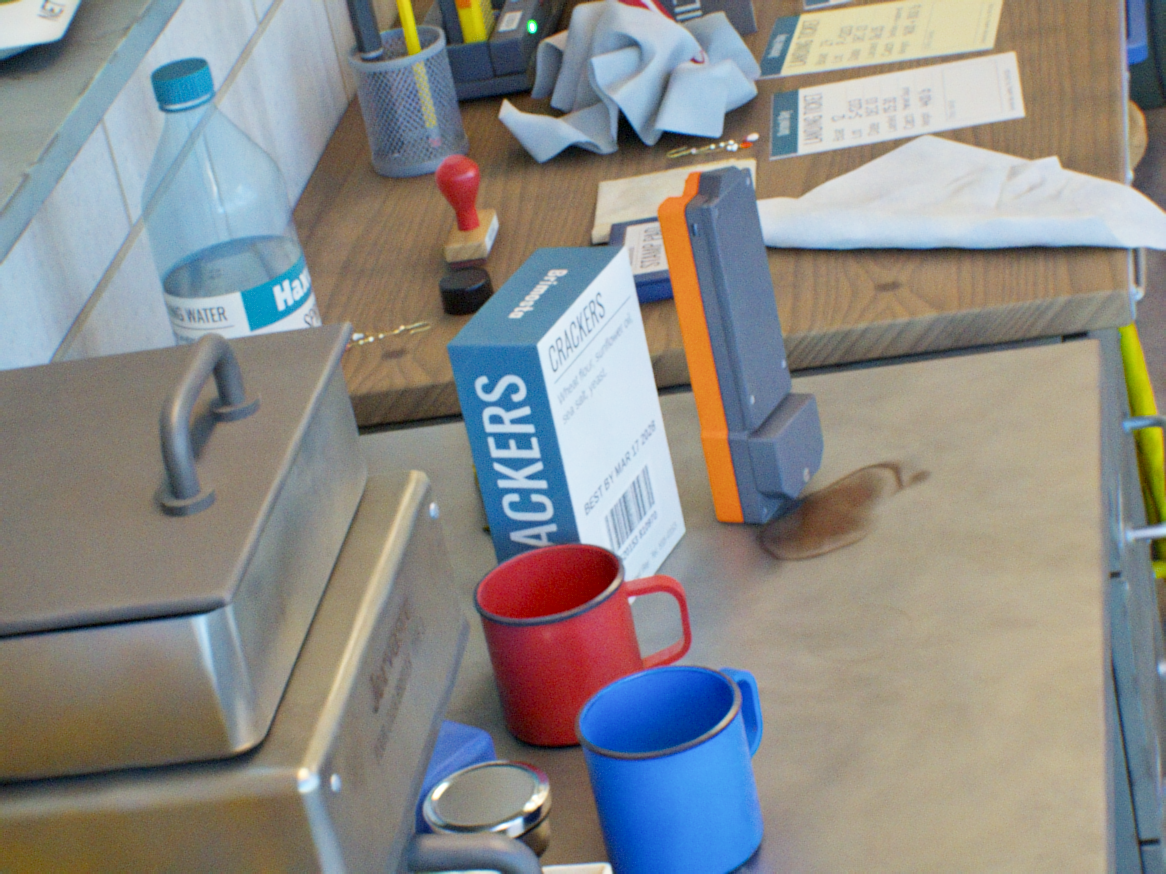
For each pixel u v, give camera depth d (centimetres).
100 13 172.6
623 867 170.5
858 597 192.9
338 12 291.7
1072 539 193.7
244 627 108.7
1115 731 238.6
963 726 178.0
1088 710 176.8
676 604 196.7
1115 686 237.5
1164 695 273.9
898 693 182.4
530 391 188.2
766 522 203.6
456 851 120.9
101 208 226.0
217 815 108.9
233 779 108.7
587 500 192.3
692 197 196.4
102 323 223.5
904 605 190.9
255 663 109.3
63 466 117.5
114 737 109.3
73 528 112.7
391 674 117.9
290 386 119.6
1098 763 172.0
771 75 273.5
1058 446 204.5
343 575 119.9
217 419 118.1
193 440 117.1
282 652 112.3
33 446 119.6
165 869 110.1
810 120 262.5
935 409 212.6
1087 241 228.8
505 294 193.9
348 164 276.1
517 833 172.6
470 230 251.5
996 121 254.4
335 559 120.4
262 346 123.4
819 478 207.4
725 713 172.4
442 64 268.8
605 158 264.9
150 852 109.9
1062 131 249.8
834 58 274.0
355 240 260.4
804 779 176.6
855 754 177.7
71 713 109.1
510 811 173.2
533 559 188.3
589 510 192.6
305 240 262.6
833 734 180.0
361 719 113.6
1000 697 179.8
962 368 217.1
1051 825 167.9
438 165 270.2
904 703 181.3
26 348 209.4
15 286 208.8
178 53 246.4
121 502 113.8
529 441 189.9
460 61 281.3
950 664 184.0
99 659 108.0
